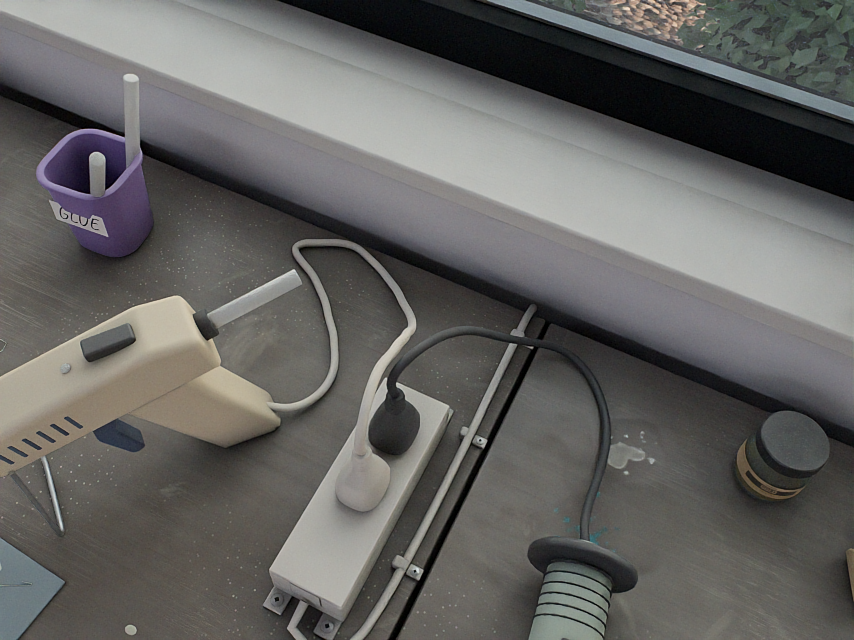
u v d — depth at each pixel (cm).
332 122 67.0
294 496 58.6
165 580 54.8
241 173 77.8
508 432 62.3
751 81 64.3
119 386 48.0
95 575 54.8
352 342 66.3
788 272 60.3
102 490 58.2
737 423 63.7
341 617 52.9
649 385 65.3
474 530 57.8
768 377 66.1
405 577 55.7
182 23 73.4
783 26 159.7
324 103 68.3
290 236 72.3
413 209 70.3
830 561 57.8
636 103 66.8
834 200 64.7
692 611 55.3
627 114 68.0
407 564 55.4
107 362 47.6
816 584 56.8
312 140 67.1
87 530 56.5
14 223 71.6
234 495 58.4
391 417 54.7
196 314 50.0
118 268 69.4
